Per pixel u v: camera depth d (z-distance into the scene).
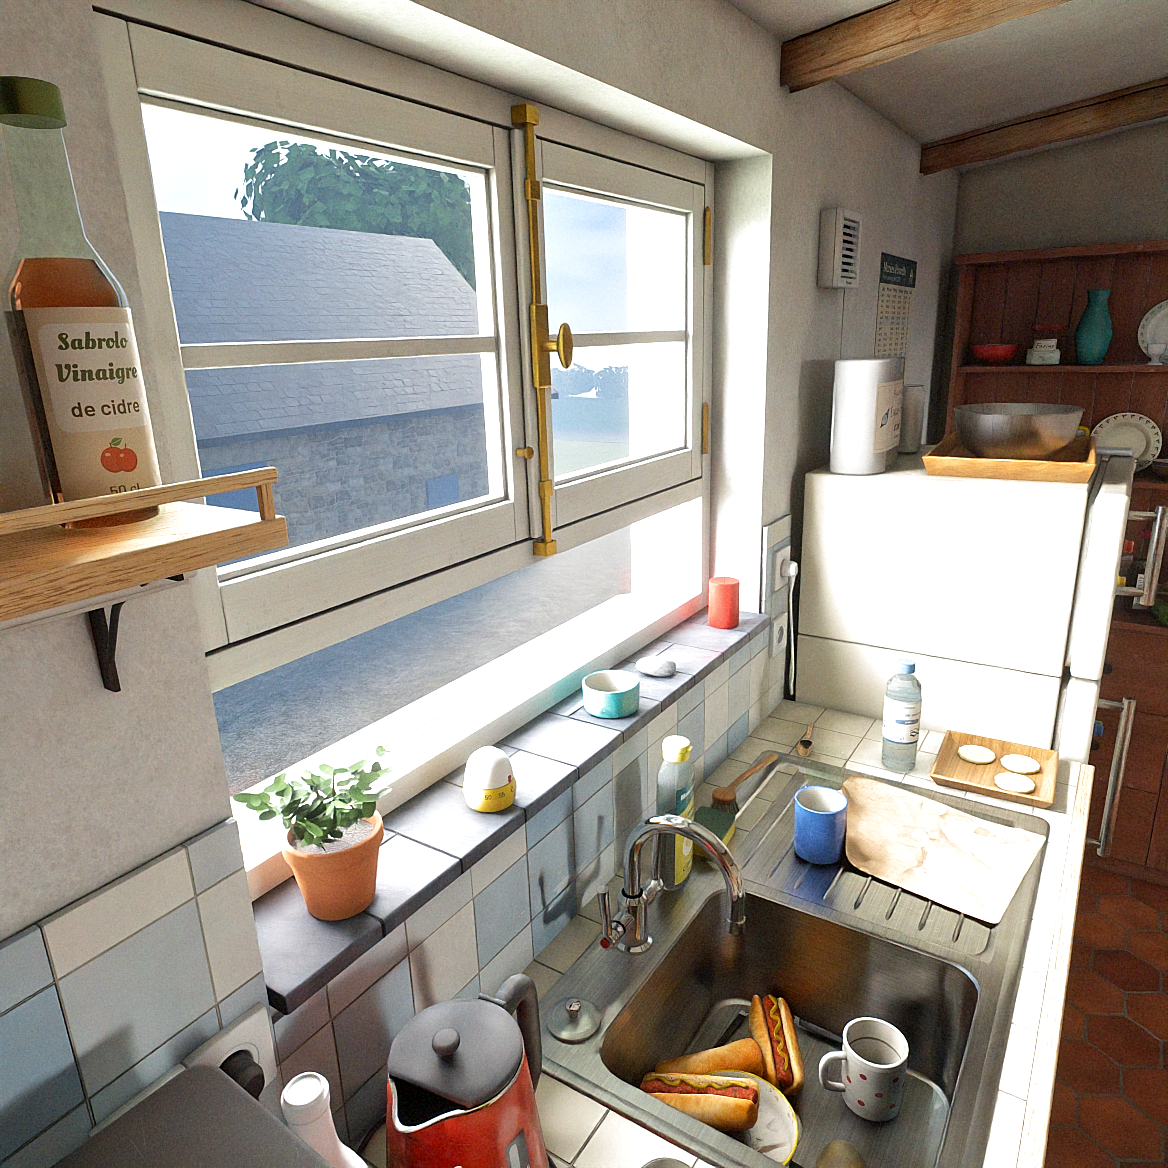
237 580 0.810
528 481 1.172
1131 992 2.209
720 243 1.561
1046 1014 1.015
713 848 1.025
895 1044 1.120
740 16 1.297
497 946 1.055
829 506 1.736
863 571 1.732
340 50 0.825
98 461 0.481
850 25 1.375
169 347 0.721
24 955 0.570
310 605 0.886
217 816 0.697
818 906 1.214
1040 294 2.711
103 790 0.612
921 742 1.683
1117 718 2.537
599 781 1.221
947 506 1.608
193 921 0.678
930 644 1.695
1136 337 2.601
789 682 1.876
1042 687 1.599
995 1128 0.874
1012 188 2.702
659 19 1.104
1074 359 2.706
